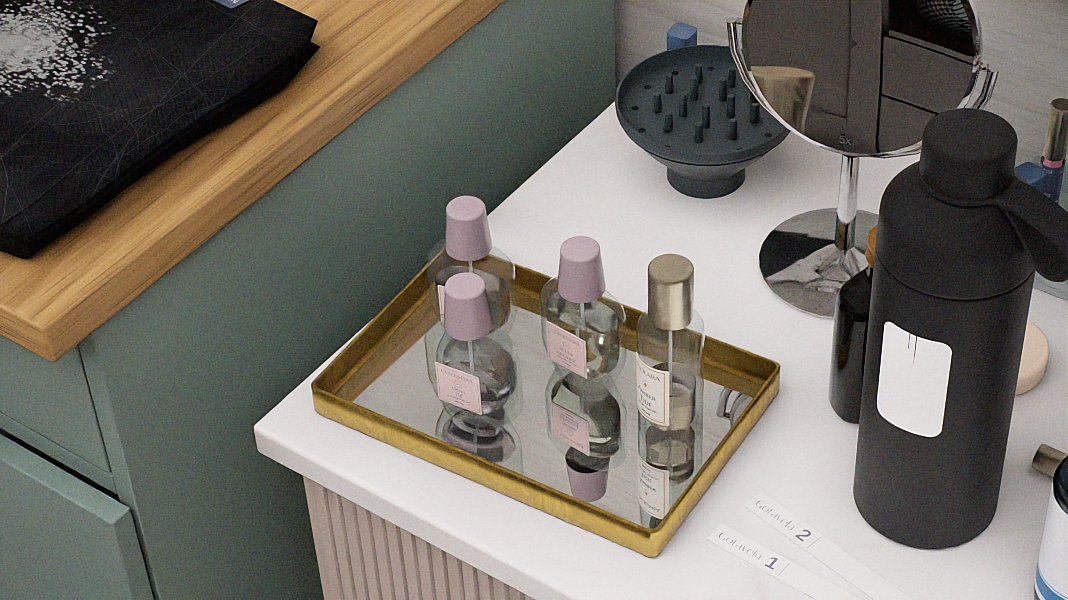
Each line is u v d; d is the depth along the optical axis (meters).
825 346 1.369
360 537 1.365
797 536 1.244
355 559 1.381
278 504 1.517
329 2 1.452
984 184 1.066
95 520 1.374
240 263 1.365
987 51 1.488
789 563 1.229
